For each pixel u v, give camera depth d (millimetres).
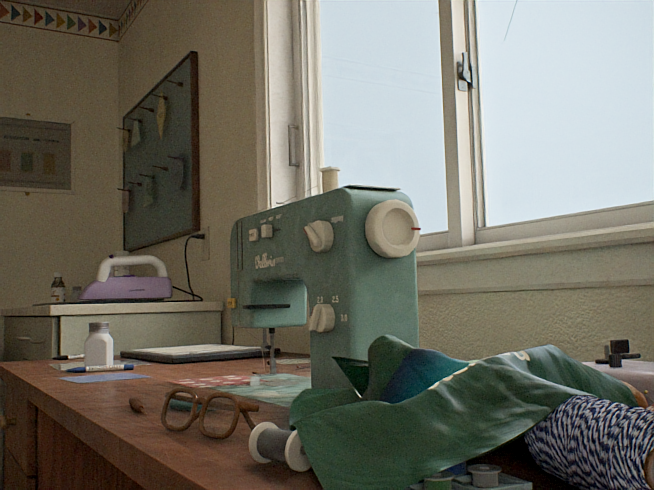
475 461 512
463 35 1422
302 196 1953
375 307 825
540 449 437
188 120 2497
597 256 991
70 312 1968
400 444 467
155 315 2099
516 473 473
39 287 3238
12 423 1507
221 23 2301
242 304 1084
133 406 824
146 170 2954
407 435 470
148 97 2948
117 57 3516
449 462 416
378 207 810
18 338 2347
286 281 1059
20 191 3218
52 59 3356
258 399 889
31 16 3324
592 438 383
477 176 1399
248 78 2101
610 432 371
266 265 1010
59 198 3317
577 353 1033
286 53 2013
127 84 3353
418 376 583
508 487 412
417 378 583
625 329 964
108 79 3483
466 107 1409
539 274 1084
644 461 356
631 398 565
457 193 1387
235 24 2197
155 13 2966
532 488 434
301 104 1975
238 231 1103
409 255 857
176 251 2663
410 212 829
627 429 362
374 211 813
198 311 2168
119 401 908
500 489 410
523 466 492
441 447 452
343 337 824
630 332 957
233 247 1119
